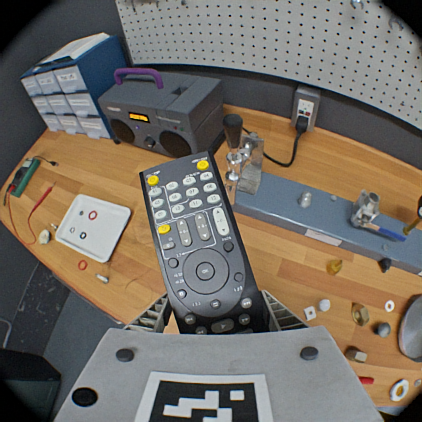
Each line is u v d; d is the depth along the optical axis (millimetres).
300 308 419
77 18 481
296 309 419
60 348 1176
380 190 528
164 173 169
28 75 530
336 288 429
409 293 392
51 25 509
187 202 162
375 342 358
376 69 346
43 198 604
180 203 162
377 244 421
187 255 153
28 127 795
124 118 557
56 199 605
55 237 516
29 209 601
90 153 680
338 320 397
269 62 463
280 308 140
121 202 573
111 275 482
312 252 472
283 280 450
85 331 1242
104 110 562
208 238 154
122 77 620
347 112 500
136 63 595
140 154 648
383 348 347
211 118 543
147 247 509
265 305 143
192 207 160
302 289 437
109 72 563
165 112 473
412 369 301
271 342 76
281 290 441
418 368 297
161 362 66
